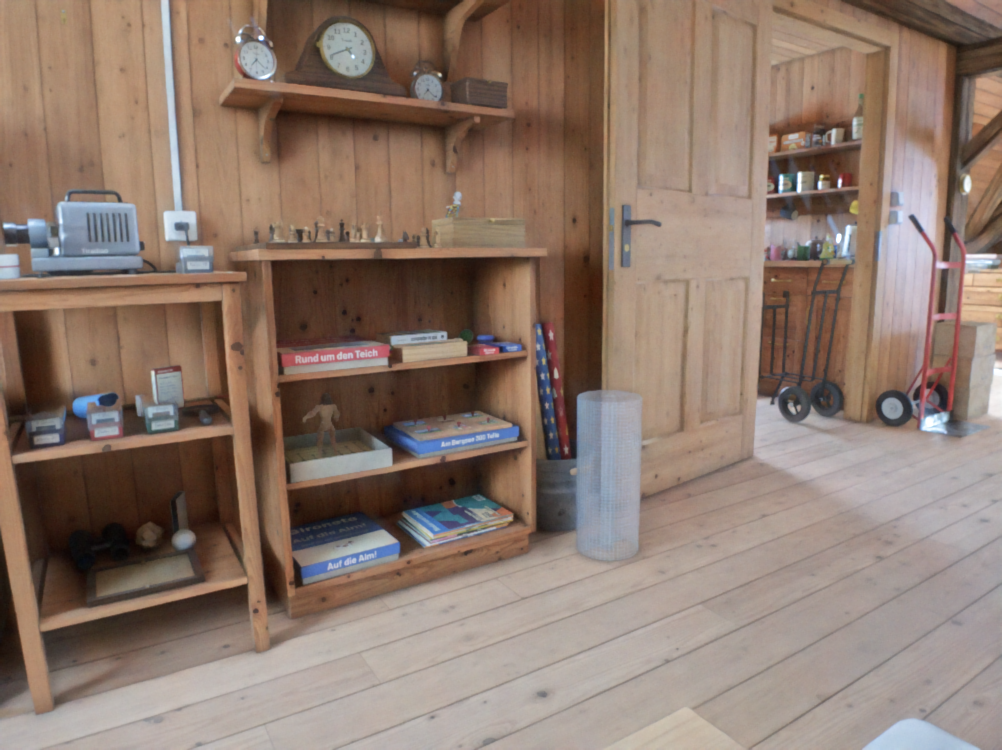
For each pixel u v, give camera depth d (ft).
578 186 7.825
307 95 5.380
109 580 4.805
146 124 5.386
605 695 4.545
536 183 7.508
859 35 10.318
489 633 5.349
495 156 7.178
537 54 7.279
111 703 4.450
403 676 4.797
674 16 7.593
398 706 4.455
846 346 12.609
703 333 8.730
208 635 5.326
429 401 7.124
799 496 8.303
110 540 5.286
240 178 5.843
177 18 5.387
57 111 5.038
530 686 4.659
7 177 4.929
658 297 8.020
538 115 7.398
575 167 7.764
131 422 4.928
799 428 11.632
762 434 11.283
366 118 6.309
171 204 5.575
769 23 8.896
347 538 6.038
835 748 3.958
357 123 6.330
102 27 5.114
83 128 5.150
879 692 4.470
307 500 6.550
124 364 5.554
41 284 3.969
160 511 5.866
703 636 5.243
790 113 14.975
